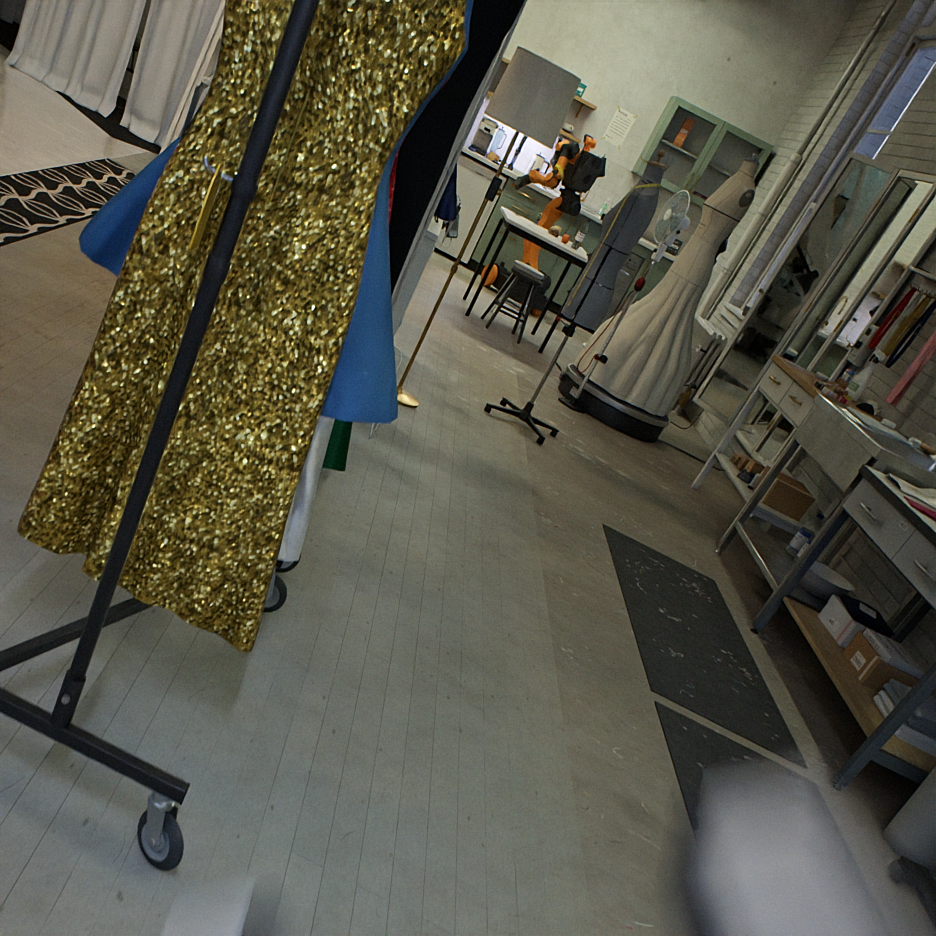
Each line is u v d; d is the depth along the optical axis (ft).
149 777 6.594
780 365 21.212
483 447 18.763
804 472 22.065
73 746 6.611
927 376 19.120
